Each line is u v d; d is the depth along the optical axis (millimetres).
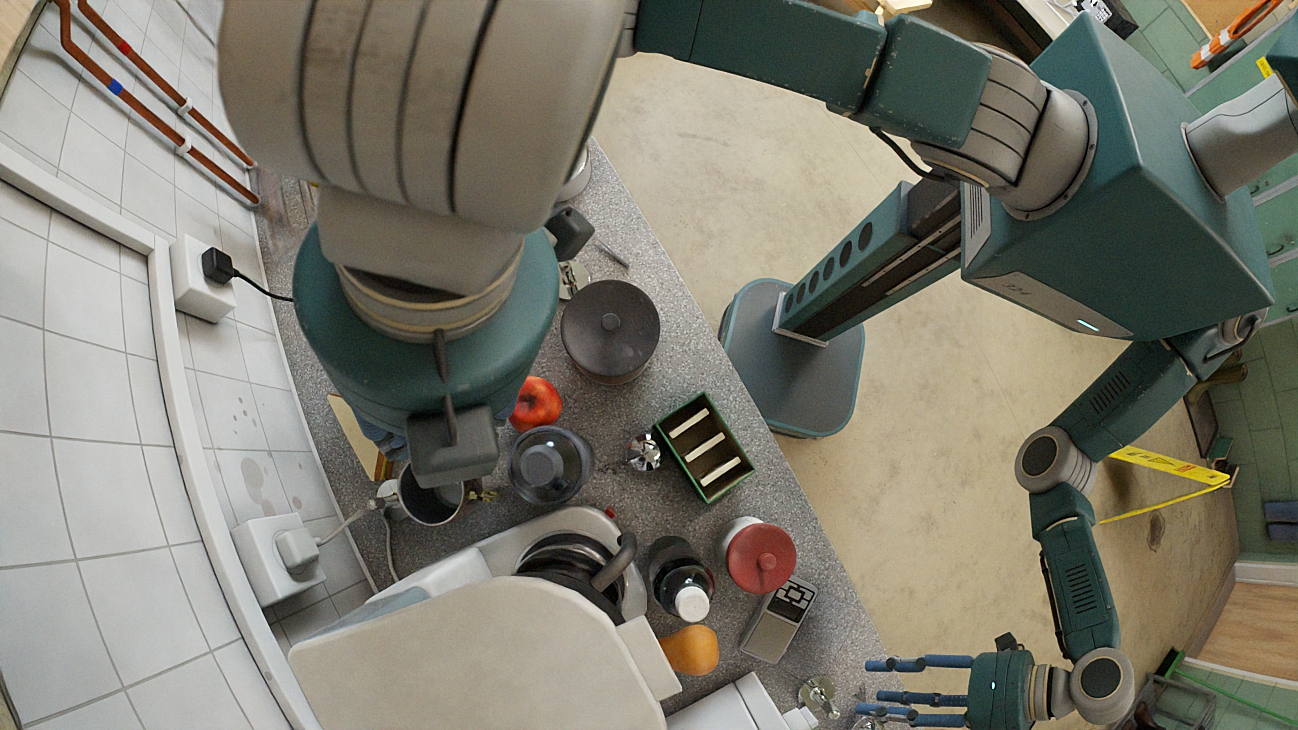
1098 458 441
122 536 219
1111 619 292
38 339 187
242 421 444
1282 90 106
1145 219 226
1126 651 1389
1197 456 1626
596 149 689
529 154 71
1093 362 1675
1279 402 1183
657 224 1656
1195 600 1446
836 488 1503
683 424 561
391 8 53
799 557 585
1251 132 144
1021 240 321
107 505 216
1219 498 1584
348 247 106
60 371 206
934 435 1559
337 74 56
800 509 598
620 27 77
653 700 248
